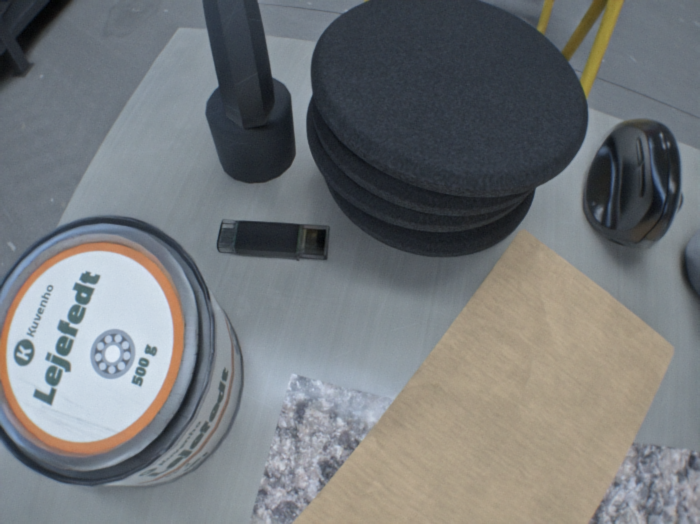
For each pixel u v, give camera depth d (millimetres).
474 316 265
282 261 279
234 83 201
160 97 334
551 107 205
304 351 257
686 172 320
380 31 222
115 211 291
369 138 192
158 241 211
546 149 193
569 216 297
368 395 246
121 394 179
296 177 303
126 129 321
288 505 221
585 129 204
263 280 274
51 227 1166
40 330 188
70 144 1287
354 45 217
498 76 212
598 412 241
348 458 231
